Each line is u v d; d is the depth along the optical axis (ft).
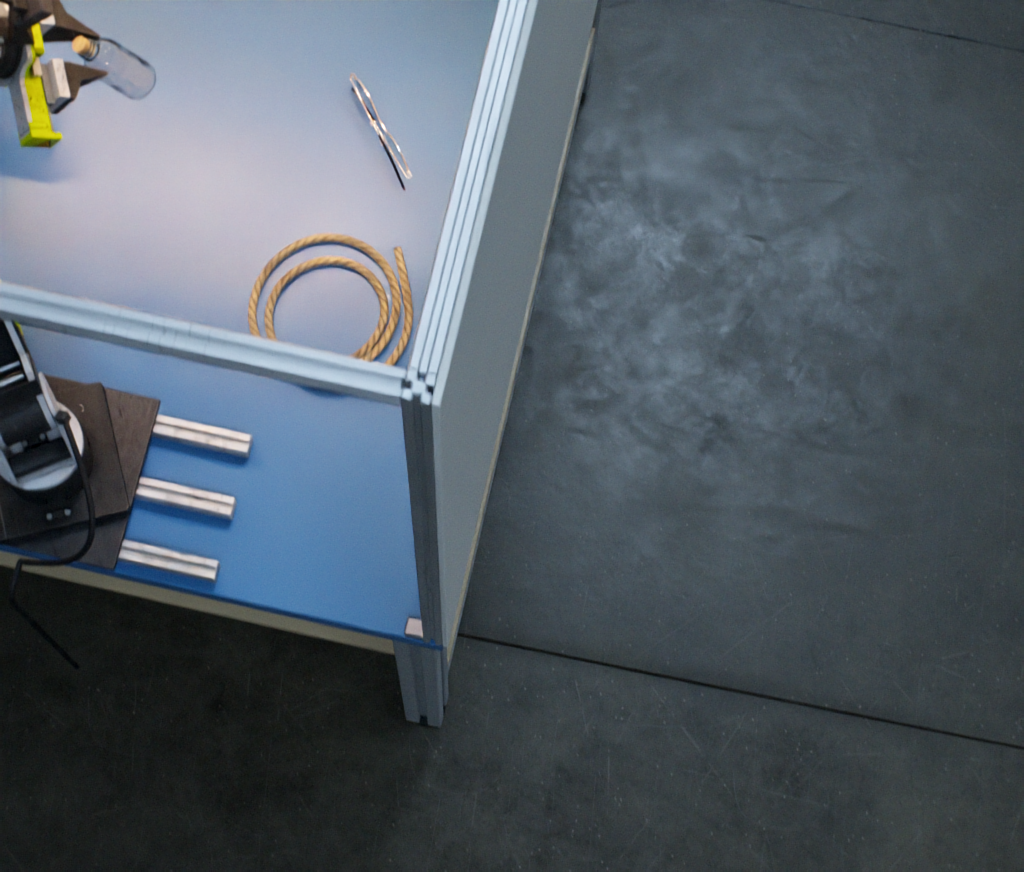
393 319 7.663
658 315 10.135
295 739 9.588
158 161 7.845
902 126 10.408
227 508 7.435
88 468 7.337
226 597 7.423
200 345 4.651
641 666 9.693
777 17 10.555
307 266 7.714
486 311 5.498
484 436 6.748
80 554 7.076
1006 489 9.929
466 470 6.165
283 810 9.503
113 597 9.749
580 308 10.140
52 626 9.710
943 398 10.043
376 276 7.736
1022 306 10.169
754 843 9.487
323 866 9.440
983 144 10.388
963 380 10.068
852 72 10.481
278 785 9.532
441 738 9.597
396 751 9.579
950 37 10.538
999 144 10.389
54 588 9.757
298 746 9.580
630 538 9.849
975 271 10.213
